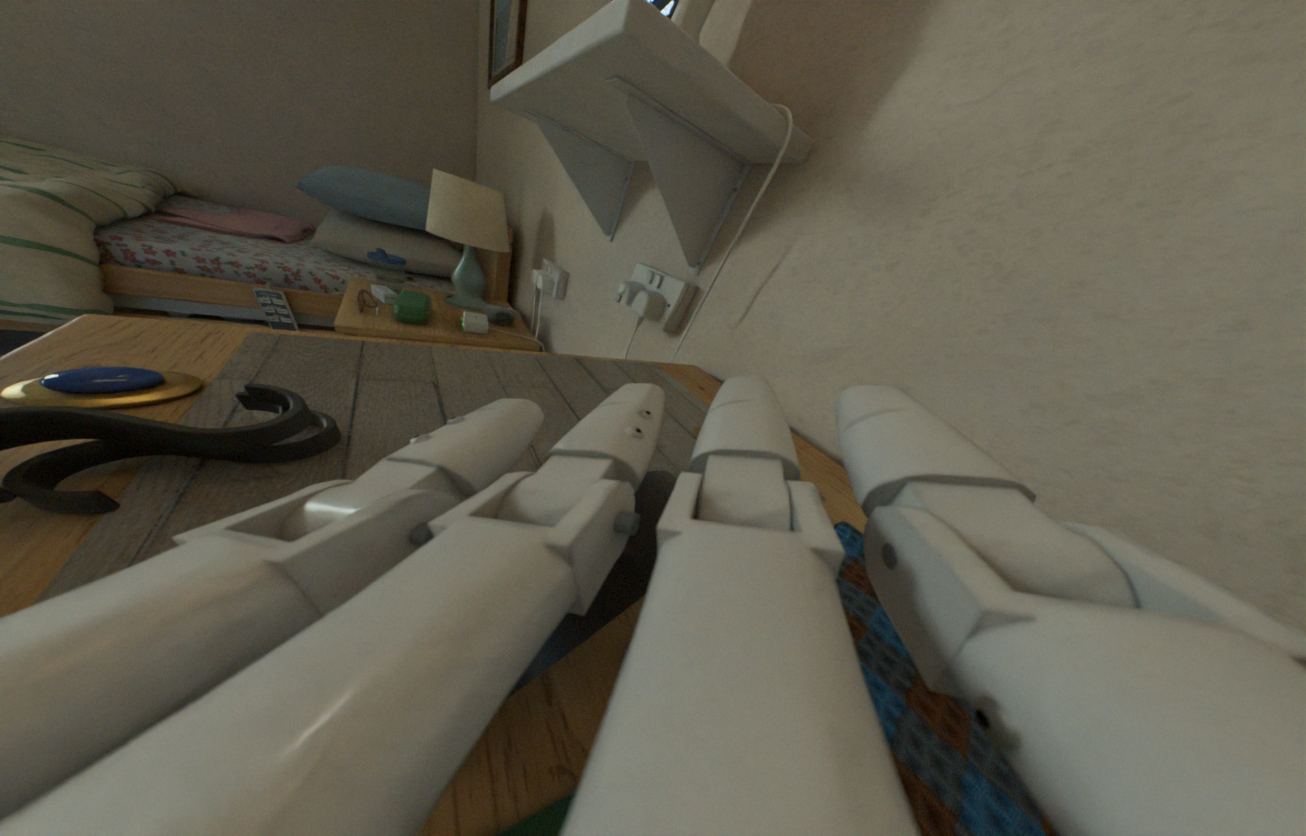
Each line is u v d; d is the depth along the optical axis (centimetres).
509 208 115.0
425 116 136.3
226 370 16.6
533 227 96.0
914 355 25.3
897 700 11.1
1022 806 9.5
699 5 23.1
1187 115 15.7
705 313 43.0
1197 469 16.4
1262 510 15.2
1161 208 16.5
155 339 17.1
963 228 22.4
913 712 10.9
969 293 22.5
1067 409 19.5
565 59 26.0
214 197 130.7
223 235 98.2
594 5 57.2
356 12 111.9
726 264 39.3
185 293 84.6
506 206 118.0
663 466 20.5
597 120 38.2
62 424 9.6
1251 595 15.6
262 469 12.6
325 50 115.2
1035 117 19.4
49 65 98.7
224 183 128.9
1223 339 15.6
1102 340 18.3
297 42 111.9
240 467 12.4
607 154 50.6
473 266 90.9
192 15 101.4
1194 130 15.6
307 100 121.7
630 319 58.0
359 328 68.0
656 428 5.1
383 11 113.8
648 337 54.1
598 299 67.2
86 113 106.7
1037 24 19.0
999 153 20.7
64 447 10.3
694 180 34.6
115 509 10.0
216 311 91.9
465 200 75.4
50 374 12.4
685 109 27.4
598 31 21.6
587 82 28.7
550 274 81.6
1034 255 20.0
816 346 31.5
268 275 91.9
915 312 25.0
